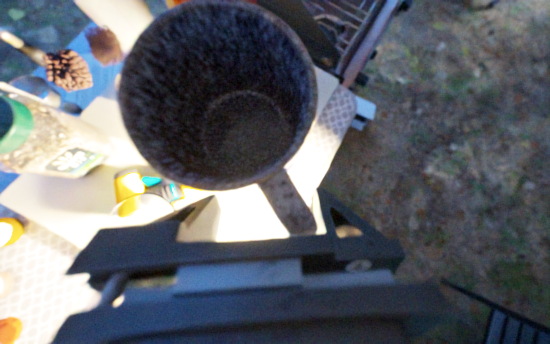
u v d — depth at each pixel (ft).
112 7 1.240
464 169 4.440
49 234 1.443
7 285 1.349
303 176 1.599
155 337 0.185
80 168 1.341
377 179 4.315
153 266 0.223
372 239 0.314
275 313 0.181
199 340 0.181
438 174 4.391
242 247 0.229
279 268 0.218
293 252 0.221
